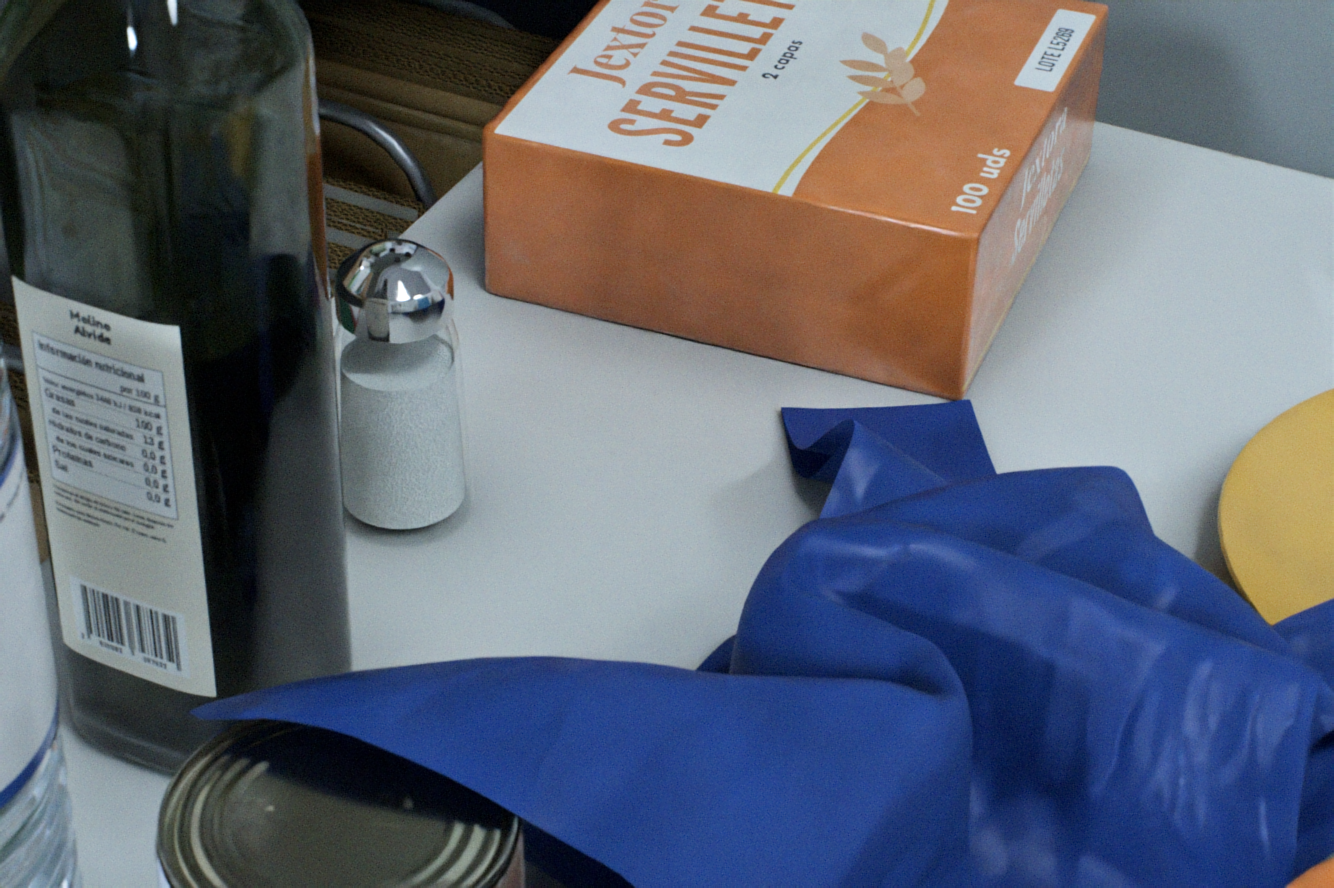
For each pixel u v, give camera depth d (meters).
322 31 1.439
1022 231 0.898
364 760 0.572
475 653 0.768
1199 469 0.844
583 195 0.877
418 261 0.767
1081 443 0.854
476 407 0.862
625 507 0.823
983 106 0.896
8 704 0.553
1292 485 0.819
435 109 1.390
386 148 1.368
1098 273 0.932
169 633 0.690
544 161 0.875
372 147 1.404
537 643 0.772
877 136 0.880
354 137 1.405
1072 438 0.856
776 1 0.953
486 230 0.899
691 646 0.772
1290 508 0.811
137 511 0.670
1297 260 0.941
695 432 0.854
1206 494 0.834
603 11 0.944
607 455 0.843
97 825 0.710
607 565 0.800
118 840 0.706
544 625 0.778
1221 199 0.973
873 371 0.874
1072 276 0.930
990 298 0.874
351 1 1.470
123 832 0.708
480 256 0.933
